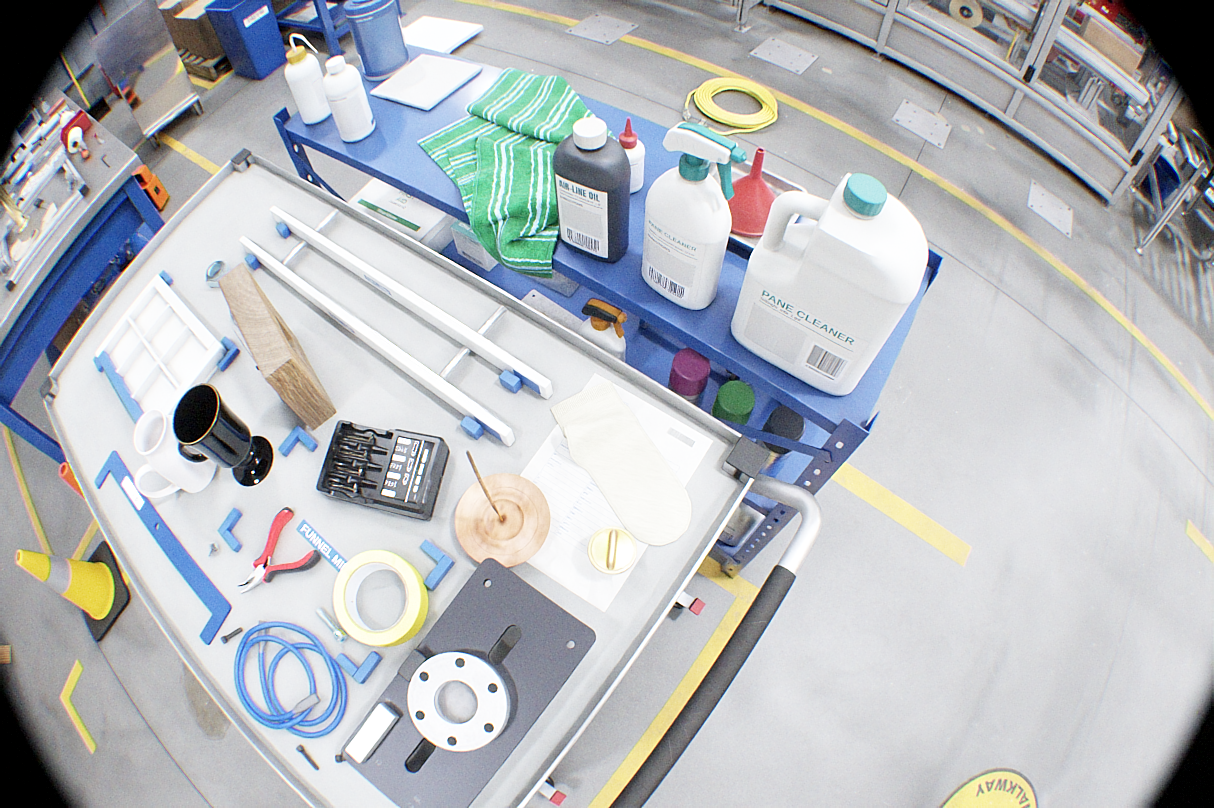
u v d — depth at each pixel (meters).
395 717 0.527
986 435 1.708
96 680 1.332
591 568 0.669
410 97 1.017
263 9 2.281
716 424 0.718
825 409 0.748
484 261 1.284
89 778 1.162
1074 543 1.543
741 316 0.736
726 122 2.261
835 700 1.402
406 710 0.542
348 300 0.824
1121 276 2.045
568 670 0.563
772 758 1.345
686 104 2.308
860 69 2.551
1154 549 1.505
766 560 1.566
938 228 2.074
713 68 2.475
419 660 0.546
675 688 1.432
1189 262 2.163
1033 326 1.893
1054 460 1.667
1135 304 1.978
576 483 0.710
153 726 1.299
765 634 1.484
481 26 2.601
